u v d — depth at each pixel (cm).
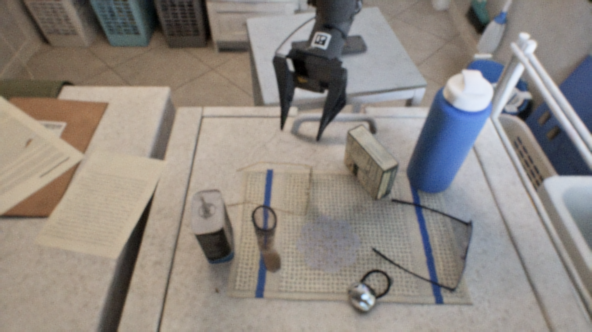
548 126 172.1
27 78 233.7
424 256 62.6
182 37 249.5
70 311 56.7
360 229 65.7
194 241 64.2
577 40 163.9
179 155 76.2
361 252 62.9
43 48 253.6
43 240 63.9
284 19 112.1
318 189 70.9
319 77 57.1
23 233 64.8
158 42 260.1
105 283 59.4
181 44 253.7
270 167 74.5
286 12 229.3
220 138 79.3
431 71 243.6
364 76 95.6
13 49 222.8
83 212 67.4
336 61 53.7
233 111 84.5
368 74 96.1
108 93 87.8
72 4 233.6
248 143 78.5
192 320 56.0
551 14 179.8
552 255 63.5
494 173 74.3
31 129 78.7
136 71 239.7
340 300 58.1
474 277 60.8
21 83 87.8
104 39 261.4
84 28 248.5
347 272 60.7
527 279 60.8
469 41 256.6
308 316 56.6
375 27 110.0
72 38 249.6
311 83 60.1
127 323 55.7
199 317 56.3
